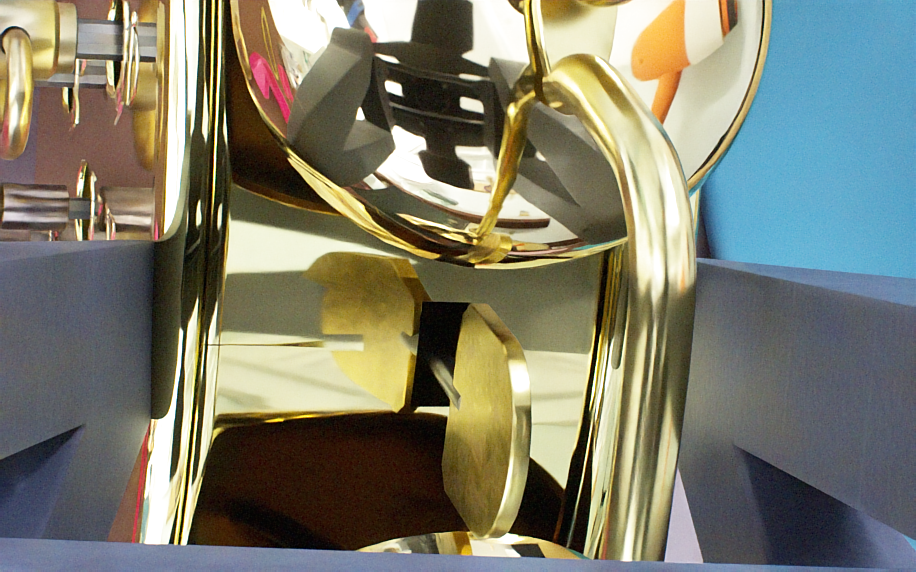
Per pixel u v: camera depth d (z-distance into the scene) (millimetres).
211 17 133
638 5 121
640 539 108
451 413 136
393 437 141
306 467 141
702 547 129
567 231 124
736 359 122
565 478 146
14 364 107
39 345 112
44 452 120
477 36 119
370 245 137
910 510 92
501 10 119
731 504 122
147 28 139
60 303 115
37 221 161
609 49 119
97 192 157
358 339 138
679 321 106
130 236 143
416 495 144
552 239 124
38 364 112
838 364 102
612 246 129
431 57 119
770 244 217
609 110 111
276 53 121
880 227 220
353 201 124
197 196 134
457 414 135
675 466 108
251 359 137
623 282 141
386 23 118
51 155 180
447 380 137
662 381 106
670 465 108
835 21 212
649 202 106
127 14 146
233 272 135
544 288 141
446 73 119
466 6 118
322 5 119
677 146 124
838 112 215
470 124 120
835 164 216
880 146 217
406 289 138
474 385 132
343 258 137
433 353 140
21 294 108
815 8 211
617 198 124
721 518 124
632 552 108
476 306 133
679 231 106
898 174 219
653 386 106
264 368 137
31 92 143
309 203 135
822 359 105
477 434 131
